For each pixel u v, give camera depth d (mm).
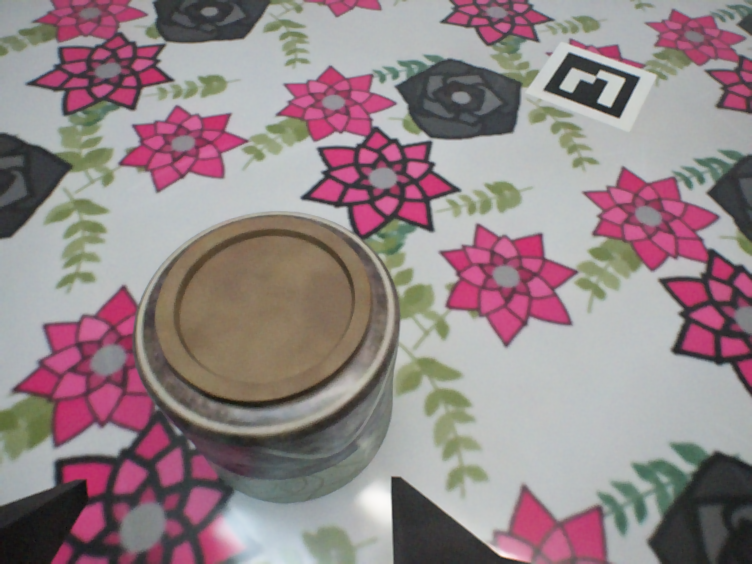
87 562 172
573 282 244
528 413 207
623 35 366
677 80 339
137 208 258
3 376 206
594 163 291
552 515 186
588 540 182
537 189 278
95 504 182
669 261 254
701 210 274
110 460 190
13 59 319
